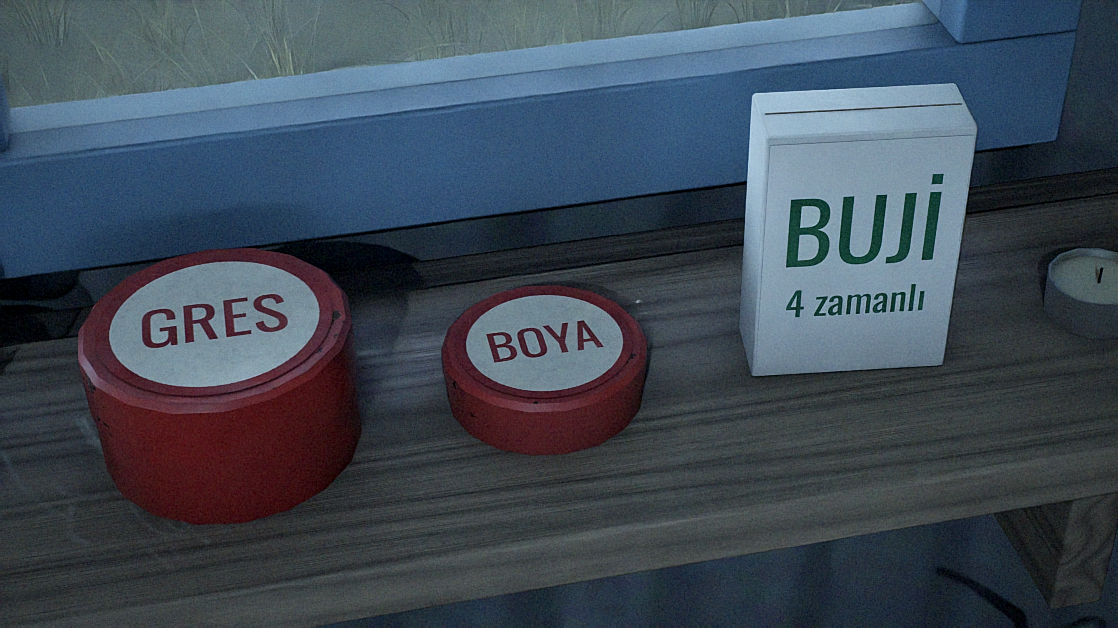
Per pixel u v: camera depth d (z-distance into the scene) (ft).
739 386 2.010
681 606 2.964
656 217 2.424
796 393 1.998
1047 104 2.248
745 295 2.031
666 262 2.214
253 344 1.820
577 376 1.914
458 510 1.850
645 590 2.864
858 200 1.881
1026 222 2.273
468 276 2.322
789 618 2.988
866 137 1.834
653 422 1.961
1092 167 2.569
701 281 2.180
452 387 1.938
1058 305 2.079
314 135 2.047
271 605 1.779
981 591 3.126
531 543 1.810
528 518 1.838
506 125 2.095
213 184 2.057
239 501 1.822
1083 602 2.214
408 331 2.107
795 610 2.985
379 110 2.063
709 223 2.414
